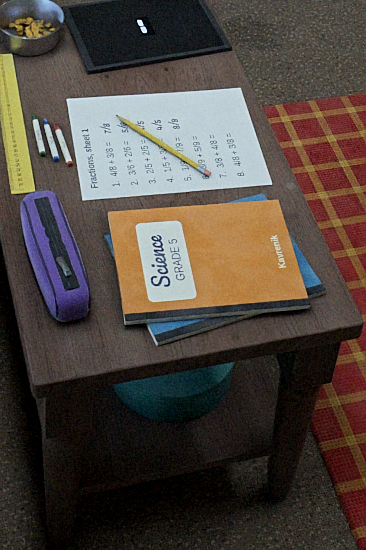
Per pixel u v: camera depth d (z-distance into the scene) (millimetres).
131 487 1880
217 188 1775
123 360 1525
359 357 2101
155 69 1982
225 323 1579
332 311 1613
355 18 2894
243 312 1584
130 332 1560
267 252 1665
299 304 1597
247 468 1921
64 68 1966
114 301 1597
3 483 1868
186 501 1868
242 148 1848
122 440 1785
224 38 2047
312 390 1701
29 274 1622
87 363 1517
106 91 1929
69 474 1660
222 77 1979
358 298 2205
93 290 1609
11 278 1615
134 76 1964
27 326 1555
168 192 1762
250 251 1664
